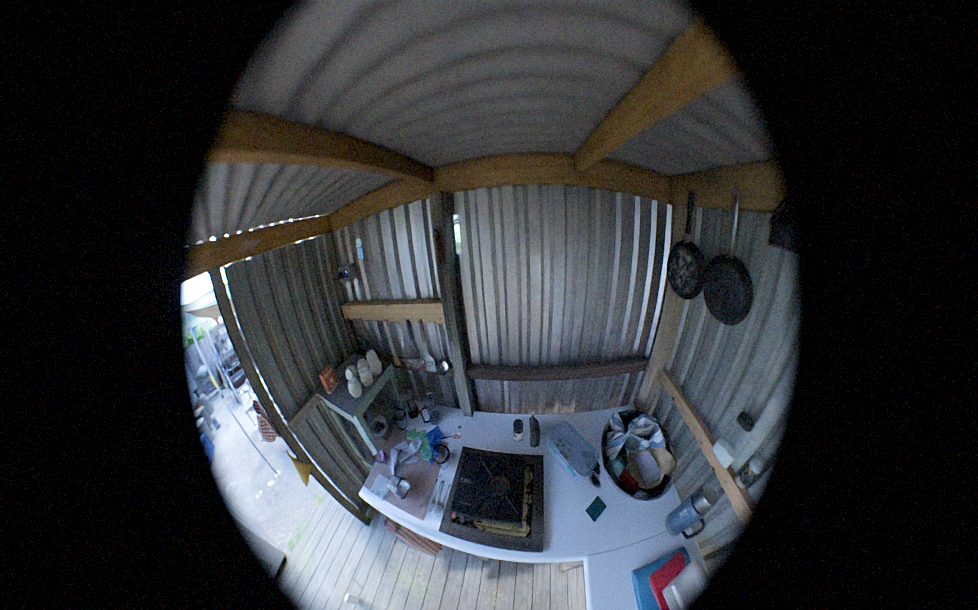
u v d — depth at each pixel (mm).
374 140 377
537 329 952
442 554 855
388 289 1058
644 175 592
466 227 853
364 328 1213
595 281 828
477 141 586
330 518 821
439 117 388
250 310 411
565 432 942
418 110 329
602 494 578
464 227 852
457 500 605
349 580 472
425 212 873
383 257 999
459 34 153
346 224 952
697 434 390
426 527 546
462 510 568
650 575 198
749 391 193
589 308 889
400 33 118
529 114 408
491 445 947
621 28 100
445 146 562
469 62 217
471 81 255
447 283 860
